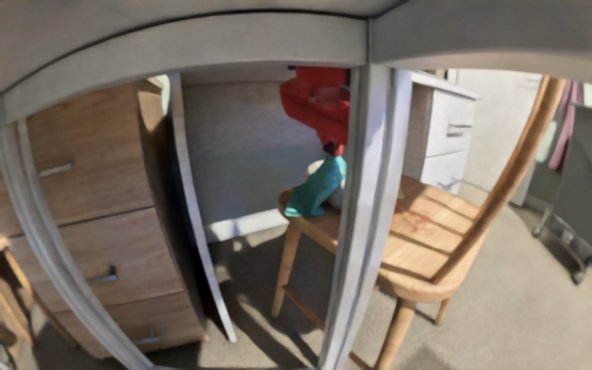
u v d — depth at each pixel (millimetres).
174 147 827
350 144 202
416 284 247
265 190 1095
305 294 767
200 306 636
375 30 131
